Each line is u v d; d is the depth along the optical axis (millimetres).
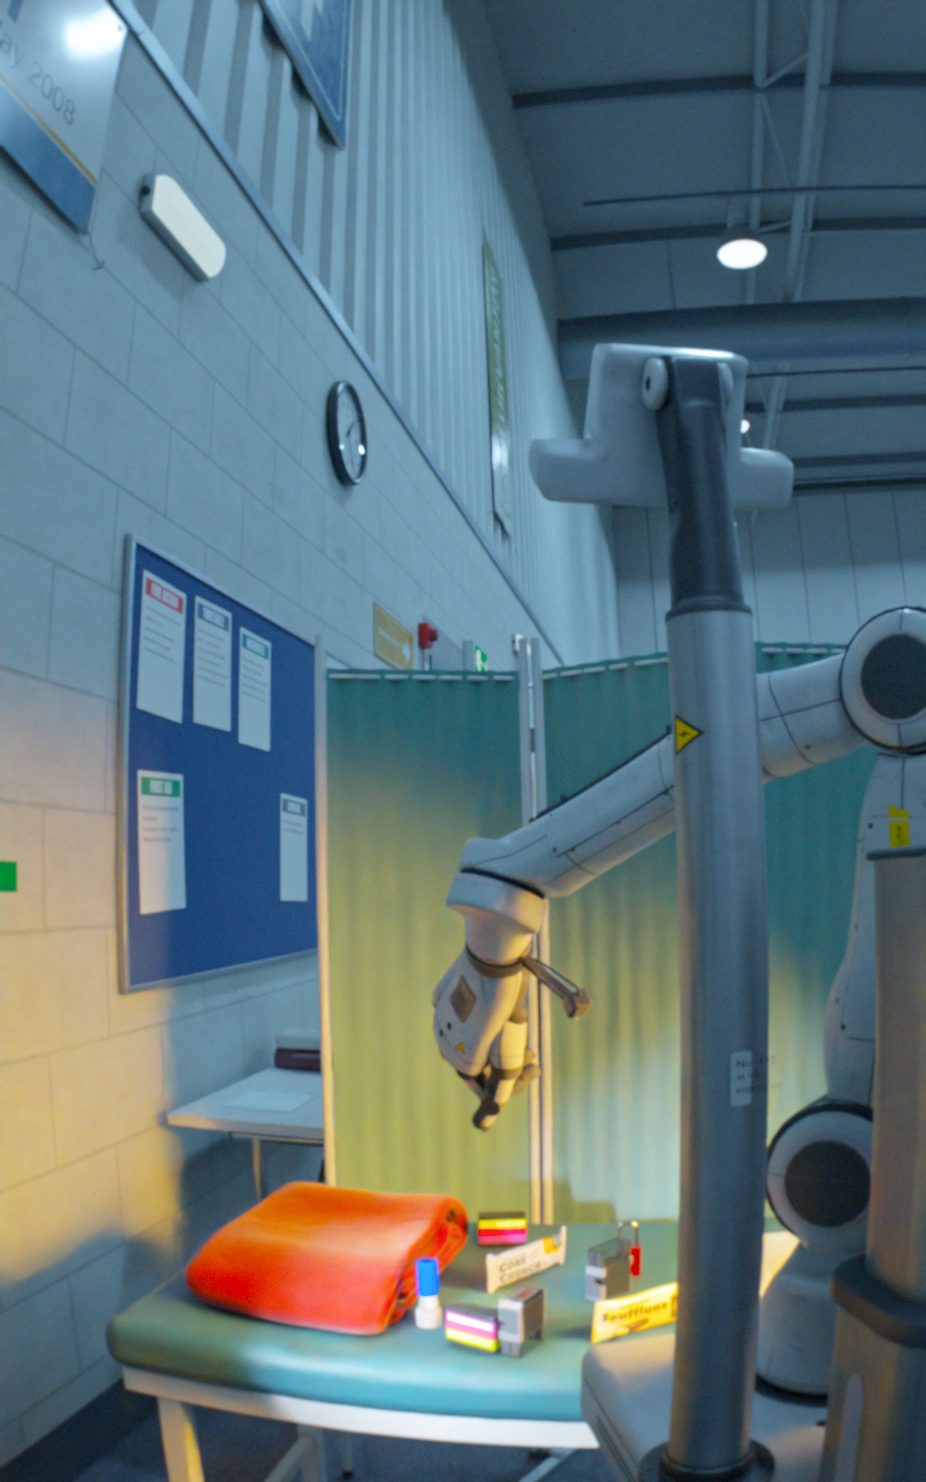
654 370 643
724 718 590
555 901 1887
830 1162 640
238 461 2845
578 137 11155
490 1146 1795
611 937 1806
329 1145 1733
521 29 9369
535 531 9375
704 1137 546
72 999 1839
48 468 1910
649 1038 1729
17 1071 1630
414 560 4777
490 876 914
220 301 2755
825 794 1744
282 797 2967
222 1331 1121
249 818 2728
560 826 884
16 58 1710
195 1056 2304
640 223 12908
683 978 580
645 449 687
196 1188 2206
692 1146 551
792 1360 609
